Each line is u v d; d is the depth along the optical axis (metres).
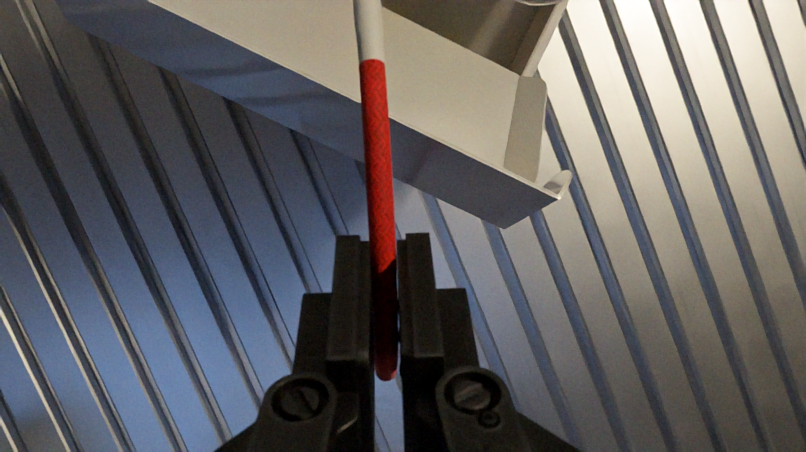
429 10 0.492
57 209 0.491
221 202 0.510
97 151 0.501
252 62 0.265
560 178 0.304
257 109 0.310
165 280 0.501
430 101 0.376
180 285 0.502
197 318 0.505
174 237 0.498
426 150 0.275
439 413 0.109
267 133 0.495
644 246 0.532
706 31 0.507
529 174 0.339
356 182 0.502
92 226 0.494
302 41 0.367
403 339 0.122
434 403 0.118
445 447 0.106
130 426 0.509
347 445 0.117
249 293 0.505
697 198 0.519
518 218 0.304
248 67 0.271
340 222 0.516
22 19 0.477
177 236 0.498
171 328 0.509
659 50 0.506
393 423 0.521
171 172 0.493
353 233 0.506
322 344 0.131
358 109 0.265
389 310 0.149
